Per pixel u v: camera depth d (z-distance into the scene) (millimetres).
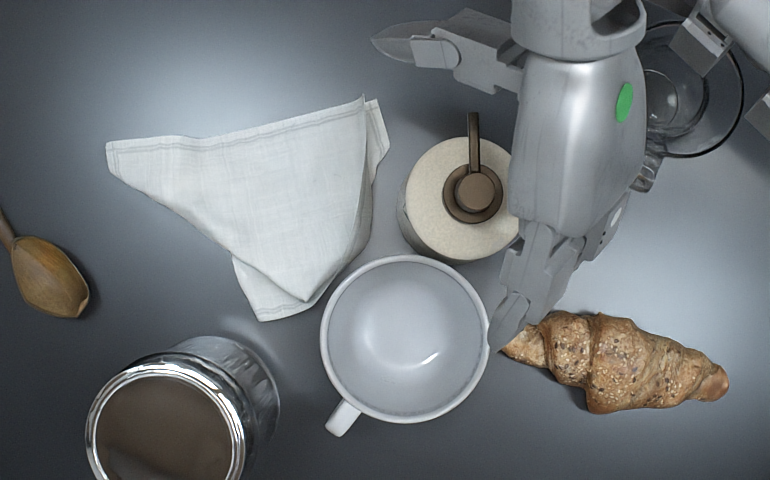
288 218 627
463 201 463
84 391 622
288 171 637
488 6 653
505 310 456
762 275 634
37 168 639
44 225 634
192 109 644
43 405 621
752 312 631
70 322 627
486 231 504
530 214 412
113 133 642
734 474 618
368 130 637
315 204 629
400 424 622
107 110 643
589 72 385
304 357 626
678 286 633
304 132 640
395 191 639
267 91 645
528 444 621
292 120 641
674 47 498
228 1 652
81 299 613
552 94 392
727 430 622
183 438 461
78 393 622
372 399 589
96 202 636
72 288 623
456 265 634
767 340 629
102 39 649
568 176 394
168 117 643
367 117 639
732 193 640
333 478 618
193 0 652
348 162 637
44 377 623
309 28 650
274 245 617
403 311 624
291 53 648
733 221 638
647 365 583
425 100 646
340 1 653
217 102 644
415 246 612
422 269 603
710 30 463
